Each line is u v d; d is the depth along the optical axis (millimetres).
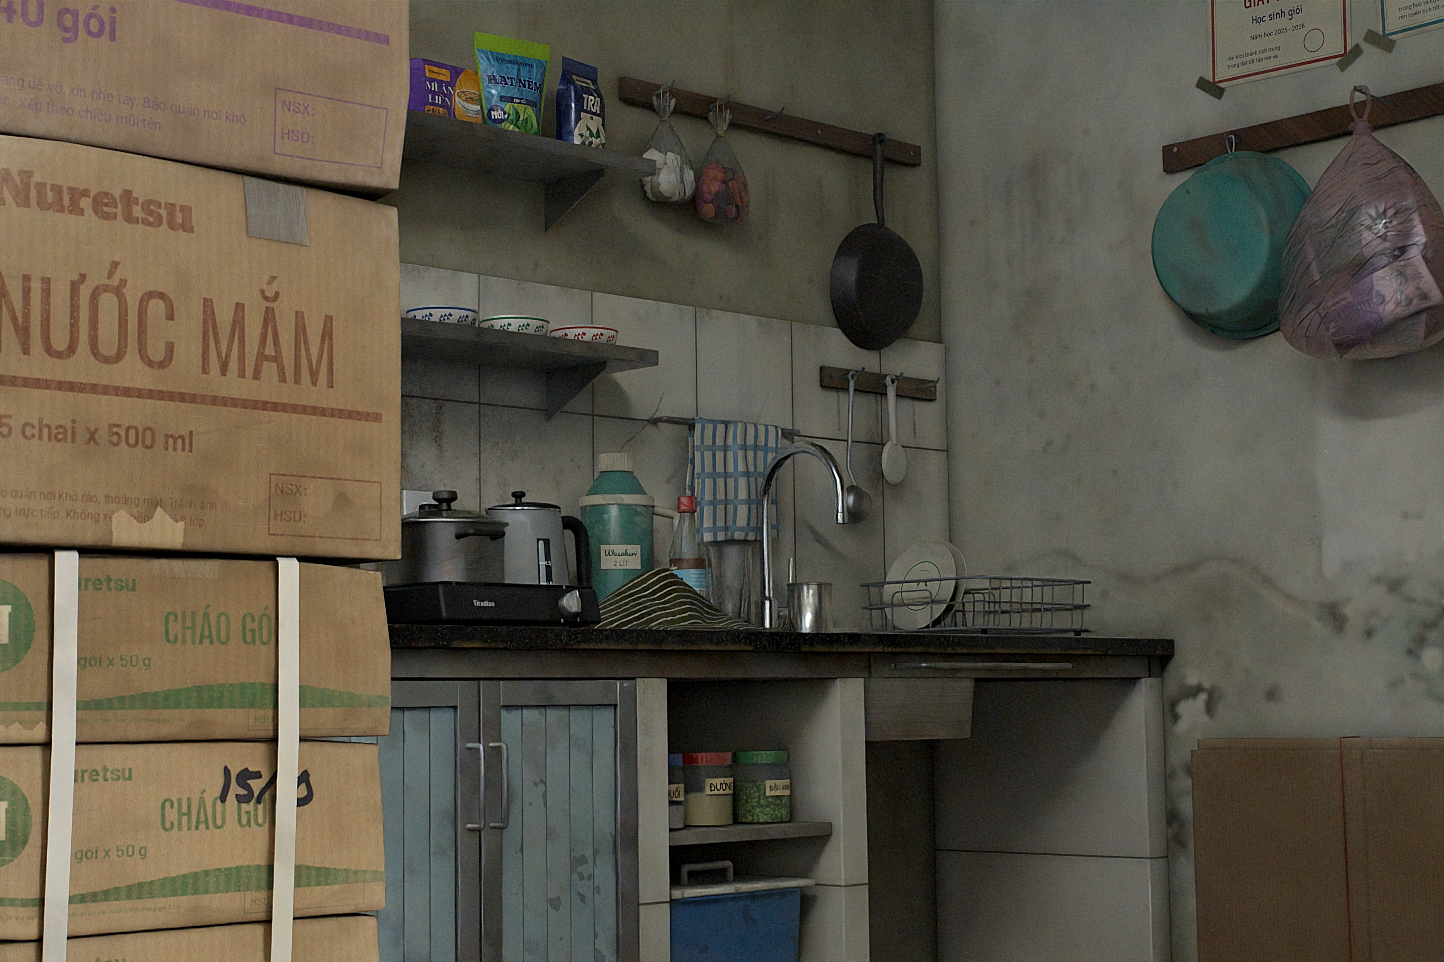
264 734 1479
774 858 3782
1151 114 4397
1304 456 4112
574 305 4054
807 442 4153
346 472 1528
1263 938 4020
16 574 1373
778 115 4434
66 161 1397
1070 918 4348
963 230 4721
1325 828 3948
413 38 3870
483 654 3212
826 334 4494
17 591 1372
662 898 3404
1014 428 4595
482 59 3865
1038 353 4562
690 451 4176
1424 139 3977
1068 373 4505
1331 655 4050
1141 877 4237
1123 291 4421
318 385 1515
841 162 4579
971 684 4029
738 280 4353
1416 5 4001
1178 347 4322
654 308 4185
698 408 4240
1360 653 4009
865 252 4486
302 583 1506
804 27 4537
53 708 1373
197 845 1444
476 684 3200
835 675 3696
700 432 4170
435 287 3846
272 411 1486
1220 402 4247
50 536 1370
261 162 1490
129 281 1419
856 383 4524
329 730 1513
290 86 1507
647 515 3924
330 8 1532
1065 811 4371
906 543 4605
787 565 4367
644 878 3383
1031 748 4438
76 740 1391
